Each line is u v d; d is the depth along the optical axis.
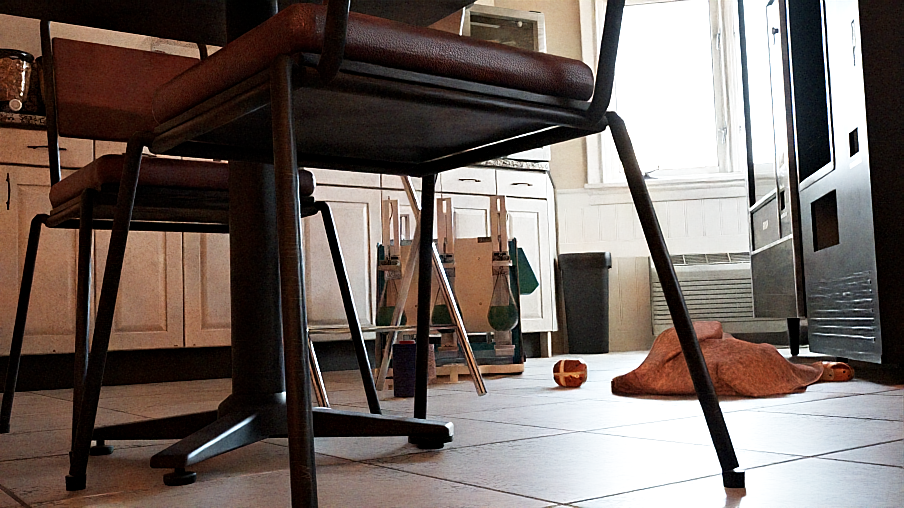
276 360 1.294
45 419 1.954
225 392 2.615
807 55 2.627
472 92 0.884
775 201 3.181
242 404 1.259
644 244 4.786
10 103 3.329
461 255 3.124
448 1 1.523
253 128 1.003
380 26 0.822
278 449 1.330
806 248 2.748
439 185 3.945
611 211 4.836
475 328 3.104
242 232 1.294
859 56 2.100
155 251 3.218
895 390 1.930
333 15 0.750
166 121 1.019
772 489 0.899
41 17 1.531
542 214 4.271
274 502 0.922
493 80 0.907
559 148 4.912
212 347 3.385
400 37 0.832
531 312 4.185
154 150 1.017
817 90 2.528
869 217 2.083
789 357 3.484
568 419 1.594
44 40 1.808
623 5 0.948
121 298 3.138
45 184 3.026
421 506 0.876
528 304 4.178
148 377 3.242
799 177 2.791
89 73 1.838
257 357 1.279
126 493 1.006
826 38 2.391
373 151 1.159
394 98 0.818
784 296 3.071
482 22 4.373
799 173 2.792
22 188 2.988
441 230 3.080
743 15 3.756
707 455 1.130
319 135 1.052
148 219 1.766
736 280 4.464
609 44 0.949
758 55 3.735
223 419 1.213
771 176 3.732
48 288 3.006
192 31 1.629
